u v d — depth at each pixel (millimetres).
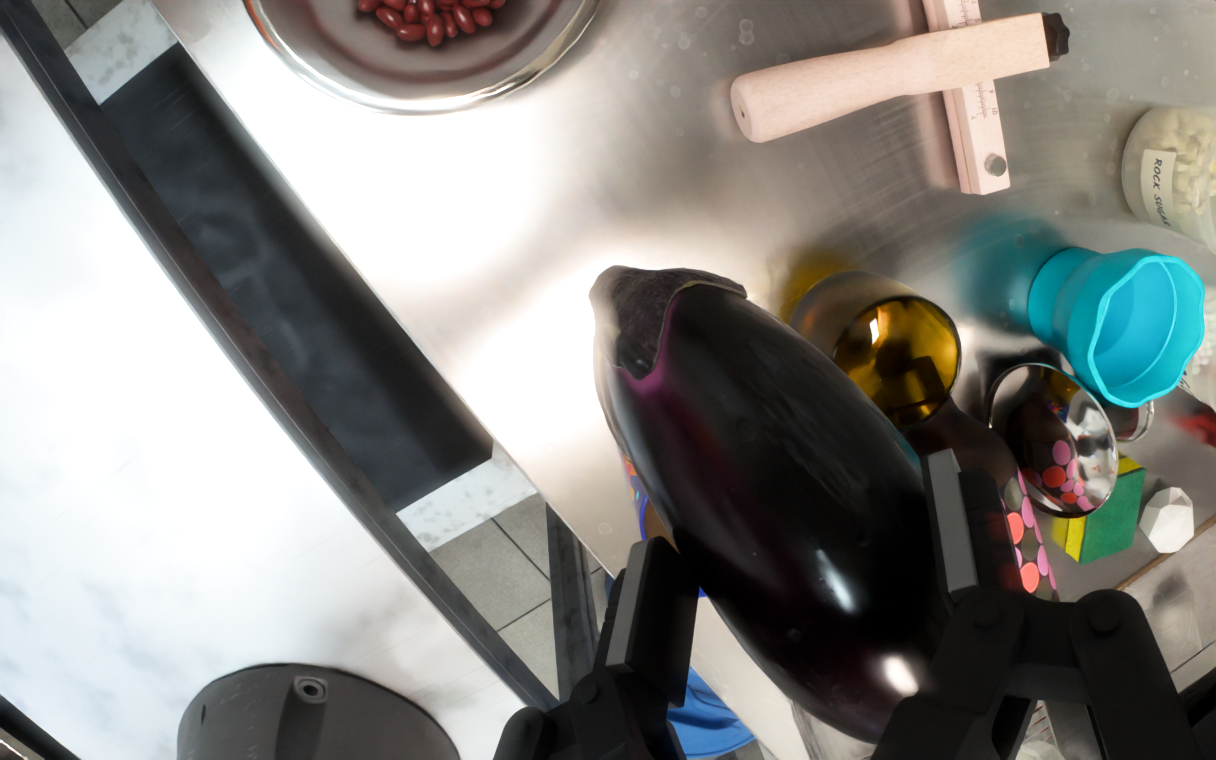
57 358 329
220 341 355
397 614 466
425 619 472
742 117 333
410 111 264
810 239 394
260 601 438
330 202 329
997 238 414
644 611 157
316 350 891
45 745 1399
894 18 336
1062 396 403
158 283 327
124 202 307
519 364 397
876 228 397
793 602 148
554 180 350
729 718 1252
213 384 362
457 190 342
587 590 884
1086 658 96
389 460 994
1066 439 408
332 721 451
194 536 405
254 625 446
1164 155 357
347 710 462
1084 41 356
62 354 329
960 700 102
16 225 288
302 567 433
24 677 424
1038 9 343
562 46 264
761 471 147
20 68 252
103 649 429
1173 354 405
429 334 377
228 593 430
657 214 370
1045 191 403
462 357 387
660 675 155
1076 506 431
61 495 368
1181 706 83
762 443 148
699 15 320
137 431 363
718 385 152
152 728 472
